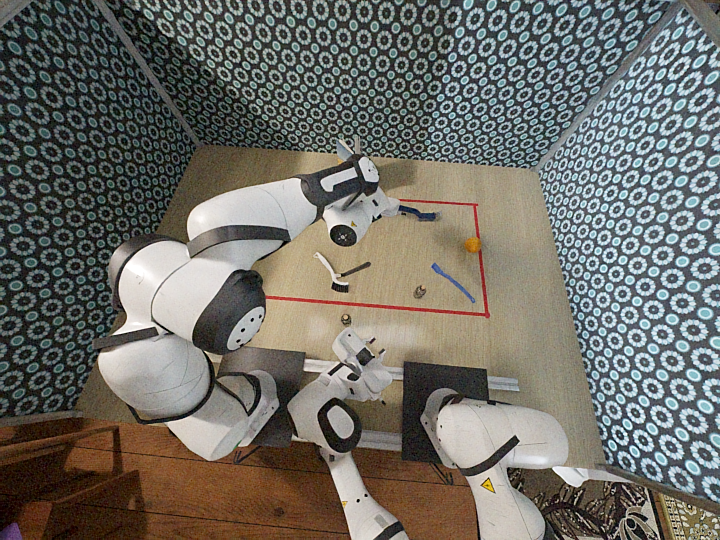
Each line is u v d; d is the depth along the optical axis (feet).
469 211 3.898
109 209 2.997
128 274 1.024
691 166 2.139
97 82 2.740
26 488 4.369
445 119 3.588
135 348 0.995
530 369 3.012
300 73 3.190
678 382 2.105
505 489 1.412
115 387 0.999
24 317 2.310
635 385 2.440
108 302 3.080
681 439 2.048
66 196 2.557
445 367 2.868
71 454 4.577
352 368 2.311
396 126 3.757
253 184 4.051
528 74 2.973
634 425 2.414
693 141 2.137
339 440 1.747
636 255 2.538
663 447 2.165
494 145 3.904
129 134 3.157
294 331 3.153
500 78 3.041
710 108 2.037
